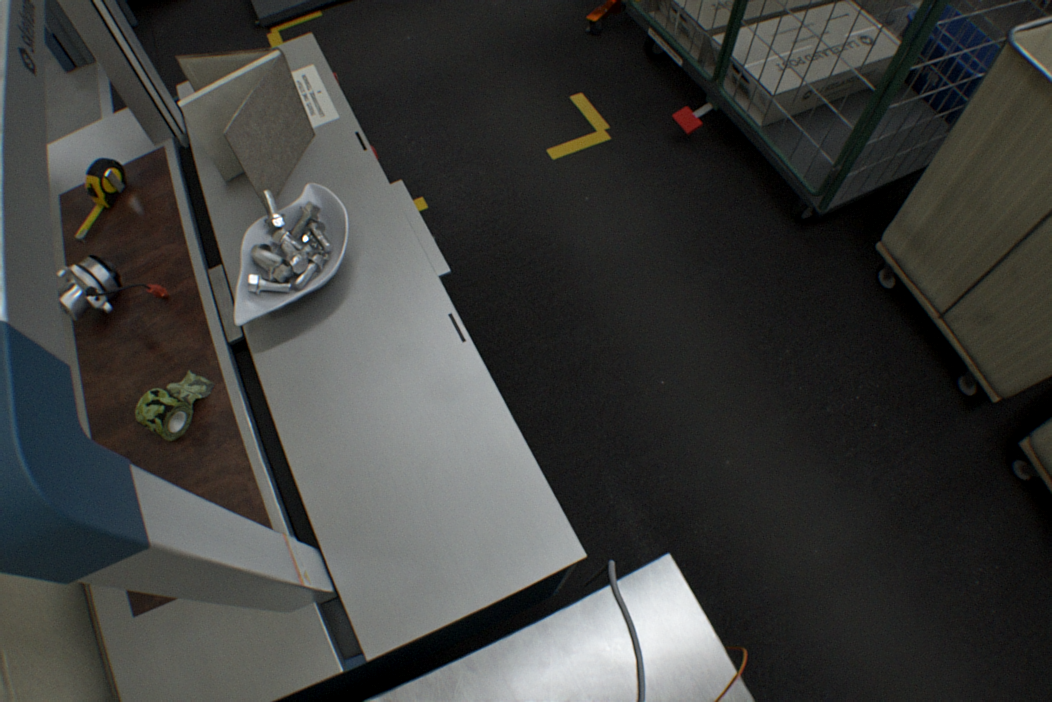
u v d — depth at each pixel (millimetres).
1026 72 1018
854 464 1571
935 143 1800
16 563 281
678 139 2051
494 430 793
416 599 707
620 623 692
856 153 1455
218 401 813
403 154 2035
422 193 1962
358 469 774
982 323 1418
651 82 2173
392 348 844
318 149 1001
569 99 2135
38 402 288
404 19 2354
